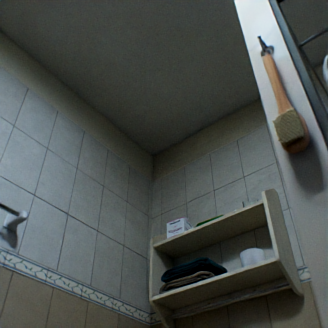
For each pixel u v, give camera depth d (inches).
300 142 32.90
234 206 81.08
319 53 85.25
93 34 81.41
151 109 97.44
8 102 73.11
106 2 76.11
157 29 80.61
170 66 87.63
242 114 95.65
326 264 27.32
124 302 75.51
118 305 73.84
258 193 78.77
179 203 92.71
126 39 82.35
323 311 25.78
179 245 79.26
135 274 81.86
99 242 77.08
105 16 78.34
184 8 77.14
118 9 77.22
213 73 89.17
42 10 77.29
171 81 90.83
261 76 43.19
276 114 38.48
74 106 90.33
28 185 68.45
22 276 59.74
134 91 93.04
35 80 82.84
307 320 59.43
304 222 30.17
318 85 62.62
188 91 93.13
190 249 80.59
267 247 70.76
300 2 76.33
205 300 72.49
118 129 101.92
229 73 89.19
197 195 90.12
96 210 80.43
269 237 71.62
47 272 63.86
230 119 97.63
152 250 79.23
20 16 78.24
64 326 62.07
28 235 63.90
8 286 57.17
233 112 98.34
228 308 69.28
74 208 75.39
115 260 78.64
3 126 69.55
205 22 79.47
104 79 90.28
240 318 66.76
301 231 29.93
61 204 73.02
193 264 71.06
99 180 85.54
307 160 33.11
